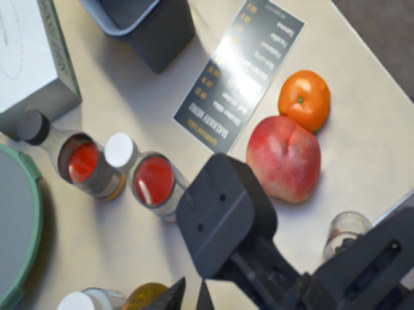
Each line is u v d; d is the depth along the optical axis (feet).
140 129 2.079
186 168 1.971
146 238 1.917
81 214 2.017
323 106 1.782
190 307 1.793
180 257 1.861
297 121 1.795
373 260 0.809
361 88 1.904
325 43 2.002
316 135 1.887
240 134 1.959
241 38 2.098
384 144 1.815
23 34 2.088
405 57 2.870
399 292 0.830
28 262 1.804
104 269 1.918
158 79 2.137
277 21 2.082
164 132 2.047
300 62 2.002
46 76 1.990
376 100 1.875
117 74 2.197
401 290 0.835
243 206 0.734
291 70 2.000
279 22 2.078
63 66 2.113
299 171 1.617
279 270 0.759
